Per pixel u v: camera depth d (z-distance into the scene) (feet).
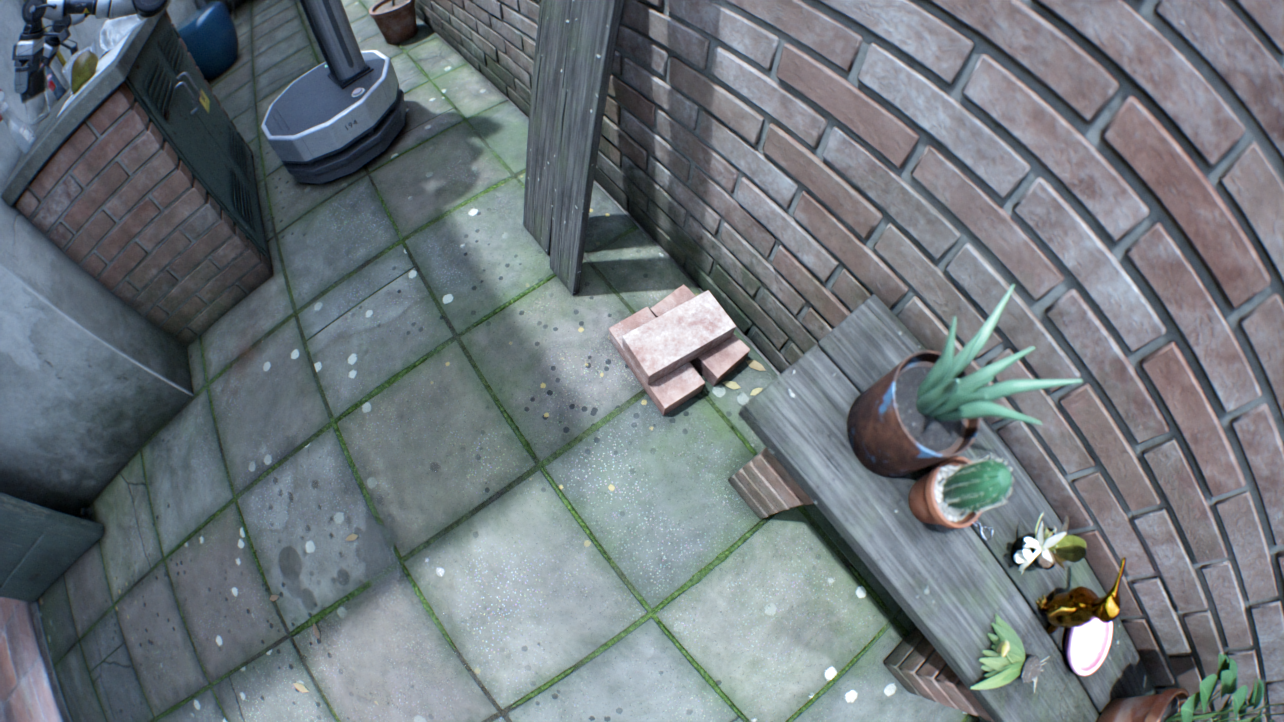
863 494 1.781
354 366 3.515
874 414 1.662
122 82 1.475
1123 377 1.194
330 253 4.009
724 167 2.731
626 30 2.601
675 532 3.107
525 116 4.899
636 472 3.281
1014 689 1.350
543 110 3.019
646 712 2.545
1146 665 1.274
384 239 4.087
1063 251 1.247
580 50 2.234
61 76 1.572
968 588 1.590
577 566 2.976
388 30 5.529
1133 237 0.971
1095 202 1.040
